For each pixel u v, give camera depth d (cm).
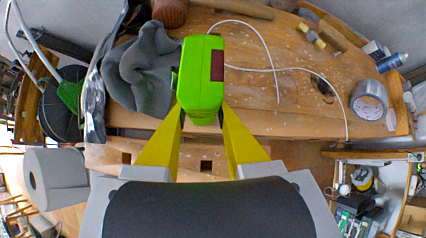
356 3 27.0
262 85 25.7
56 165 23.6
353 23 37.3
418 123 44.3
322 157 121.0
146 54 20.1
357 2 26.3
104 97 18.7
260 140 113.5
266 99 25.4
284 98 26.0
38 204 12.6
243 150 9.6
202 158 22.4
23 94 21.3
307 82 27.6
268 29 28.1
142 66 18.6
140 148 21.0
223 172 22.6
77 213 74.7
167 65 22.8
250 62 26.0
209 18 26.3
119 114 21.1
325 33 28.7
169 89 21.1
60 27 29.2
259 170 7.8
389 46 37.6
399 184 55.1
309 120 26.3
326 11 37.6
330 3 33.1
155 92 21.7
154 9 18.4
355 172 94.3
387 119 32.5
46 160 19.9
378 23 29.4
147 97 20.3
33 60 23.8
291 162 115.2
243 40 26.6
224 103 15.1
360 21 34.2
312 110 26.8
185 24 25.3
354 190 91.8
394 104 35.2
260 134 24.4
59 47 38.2
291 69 27.3
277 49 27.5
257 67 26.1
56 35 32.1
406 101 28.3
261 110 25.0
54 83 29.6
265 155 9.3
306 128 26.0
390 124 31.2
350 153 85.2
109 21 42.3
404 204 28.9
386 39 34.6
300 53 28.5
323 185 117.6
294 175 6.3
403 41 27.5
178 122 12.2
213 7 24.3
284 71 26.9
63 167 26.6
